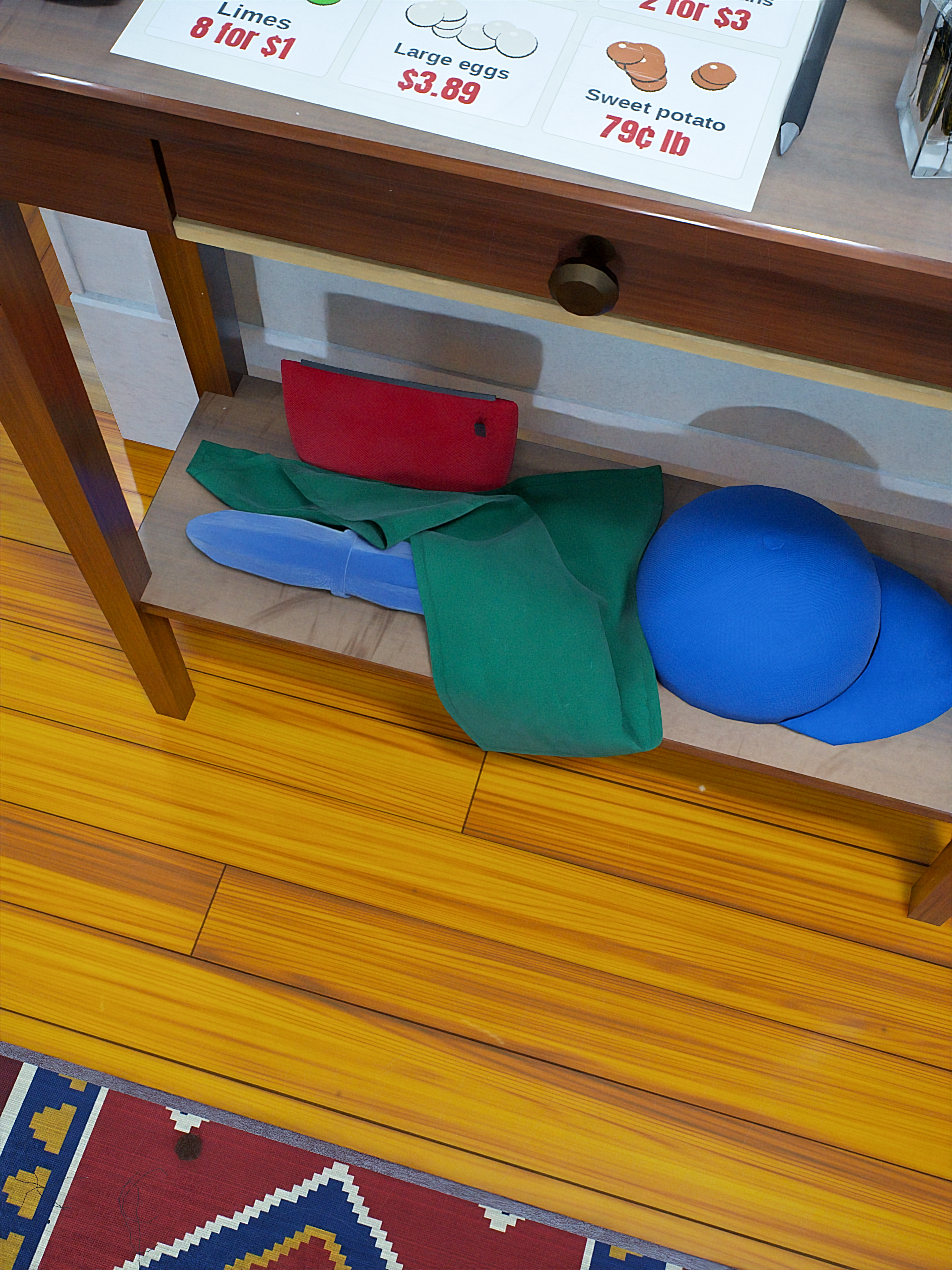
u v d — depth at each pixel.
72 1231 1.079
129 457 1.423
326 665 1.313
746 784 1.256
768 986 1.172
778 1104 1.128
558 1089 1.133
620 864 1.222
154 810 1.245
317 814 1.244
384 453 1.095
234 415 1.177
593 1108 1.126
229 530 1.073
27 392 0.843
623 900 1.207
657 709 1.036
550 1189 1.098
